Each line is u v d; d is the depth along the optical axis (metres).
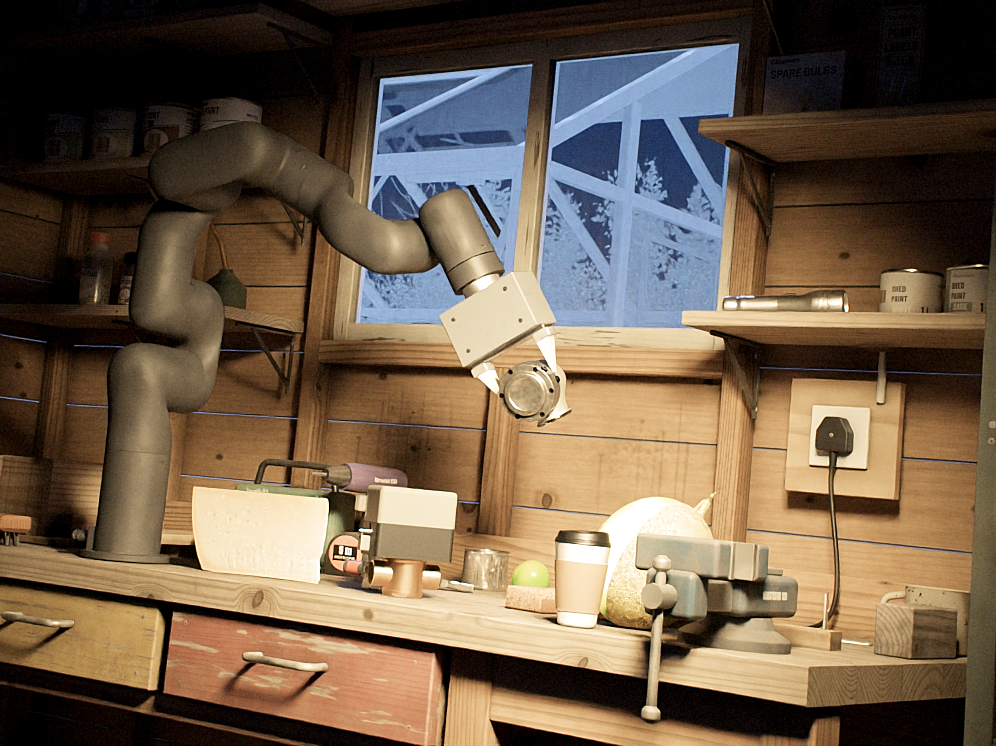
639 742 1.879
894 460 2.336
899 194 2.453
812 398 2.419
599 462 2.688
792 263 2.537
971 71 2.417
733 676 1.779
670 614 1.783
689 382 2.612
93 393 3.423
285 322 3.006
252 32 3.071
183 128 3.134
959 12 2.440
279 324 2.993
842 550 2.429
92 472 2.836
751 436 2.529
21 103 3.410
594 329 2.712
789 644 1.879
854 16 2.535
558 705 1.946
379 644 2.077
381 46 3.030
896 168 2.461
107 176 3.198
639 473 2.642
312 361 3.023
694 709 1.844
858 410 2.366
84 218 3.493
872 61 2.508
